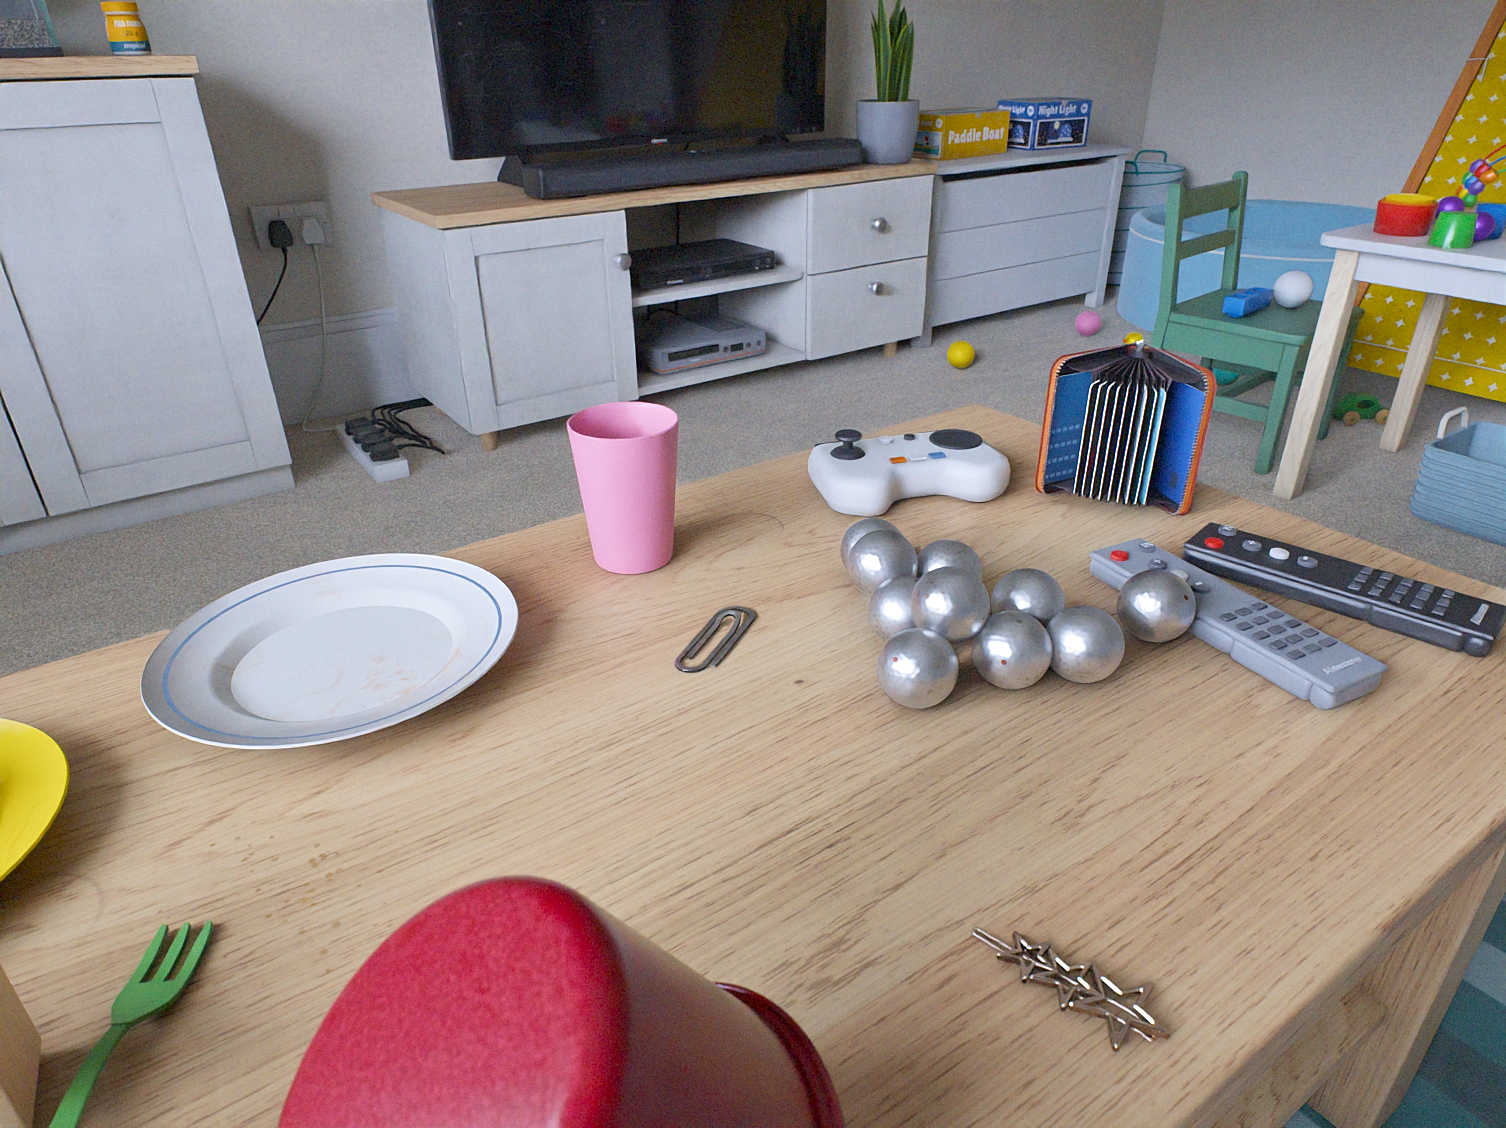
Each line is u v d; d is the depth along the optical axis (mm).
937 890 412
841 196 2238
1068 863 424
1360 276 1583
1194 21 3243
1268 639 545
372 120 2077
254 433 1771
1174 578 559
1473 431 1752
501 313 1895
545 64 2006
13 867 406
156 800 468
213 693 523
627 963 217
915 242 2419
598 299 2000
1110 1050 346
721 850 434
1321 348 1655
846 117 2753
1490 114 2100
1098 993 360
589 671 558
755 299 2484
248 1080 341
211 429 1736
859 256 2335
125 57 1465
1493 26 2119
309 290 2135
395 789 472
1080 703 525
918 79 2844
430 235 1827
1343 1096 742
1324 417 2015
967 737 501
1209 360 2152
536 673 557
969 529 711
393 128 2106
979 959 381
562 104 2057
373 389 2278
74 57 1433
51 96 1434
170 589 1544
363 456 1939
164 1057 349
